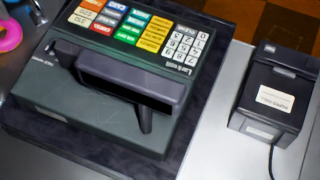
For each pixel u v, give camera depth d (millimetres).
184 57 885
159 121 816
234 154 976
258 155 975
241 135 995
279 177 953
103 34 911
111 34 913
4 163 968
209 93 918
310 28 2208
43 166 965
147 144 797
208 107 1024
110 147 867
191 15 1000
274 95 897
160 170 847
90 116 821
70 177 955
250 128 942
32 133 880
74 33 905
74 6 955
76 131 882
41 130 883
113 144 870
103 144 870
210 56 955
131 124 814
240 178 953
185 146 868
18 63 1075
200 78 932
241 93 902
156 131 808
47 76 857
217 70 940
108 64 616
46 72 861
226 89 1044
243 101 892
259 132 942
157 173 845
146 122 745
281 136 916
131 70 612
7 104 907
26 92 842
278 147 982
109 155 860
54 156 975
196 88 922
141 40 903
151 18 953
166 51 890
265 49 938
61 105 830
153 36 913
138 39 911
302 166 964
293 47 2161
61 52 801
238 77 1057
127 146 843
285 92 900
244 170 960
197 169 961
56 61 870
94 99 836
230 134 996
